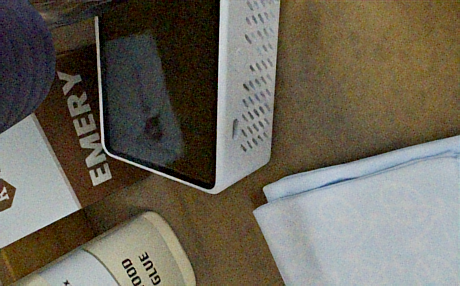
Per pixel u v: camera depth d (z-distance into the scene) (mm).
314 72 287
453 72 251
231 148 280
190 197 356
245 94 278
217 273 361
